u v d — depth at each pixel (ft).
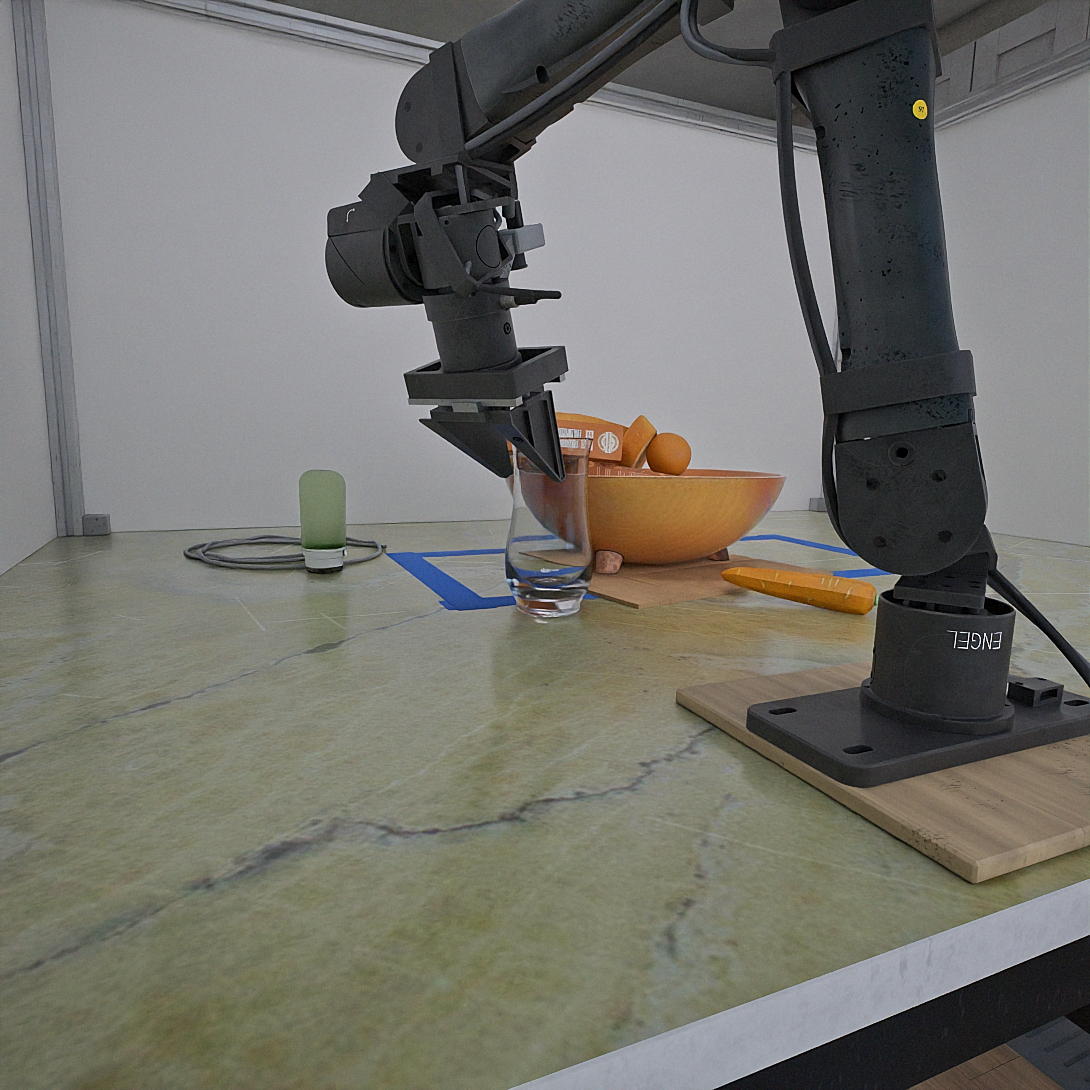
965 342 4.163
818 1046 0.769
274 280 3.523
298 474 3.702
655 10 1.259
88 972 0.689
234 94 3.340
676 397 4.519
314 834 0.929
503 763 1.137
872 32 1.072
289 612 2.024
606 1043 0.621
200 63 3.270
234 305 3.470
